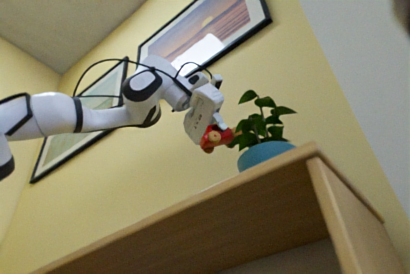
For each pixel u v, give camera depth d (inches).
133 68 68.97
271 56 42.07
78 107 33.37
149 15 77.89
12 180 74.19
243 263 29.19
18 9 84.13
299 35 40.61
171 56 59.33
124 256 25.80
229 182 19.00
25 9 84.19
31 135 31.82
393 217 24.47
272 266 27.46
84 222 51.53
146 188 45.53
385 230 23.57
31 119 30.94
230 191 19.05
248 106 40.24
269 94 38.90
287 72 38.78
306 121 33.53
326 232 24.77
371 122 29.08
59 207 59.38
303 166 17.44
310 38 39.11
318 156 16.78
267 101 28.94
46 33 89.53
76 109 33.16
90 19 87.09
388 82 29.95
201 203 19.96
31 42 91.41
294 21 42.53
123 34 83.29
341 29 36.67
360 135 29.13
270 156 23.30
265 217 22.11
